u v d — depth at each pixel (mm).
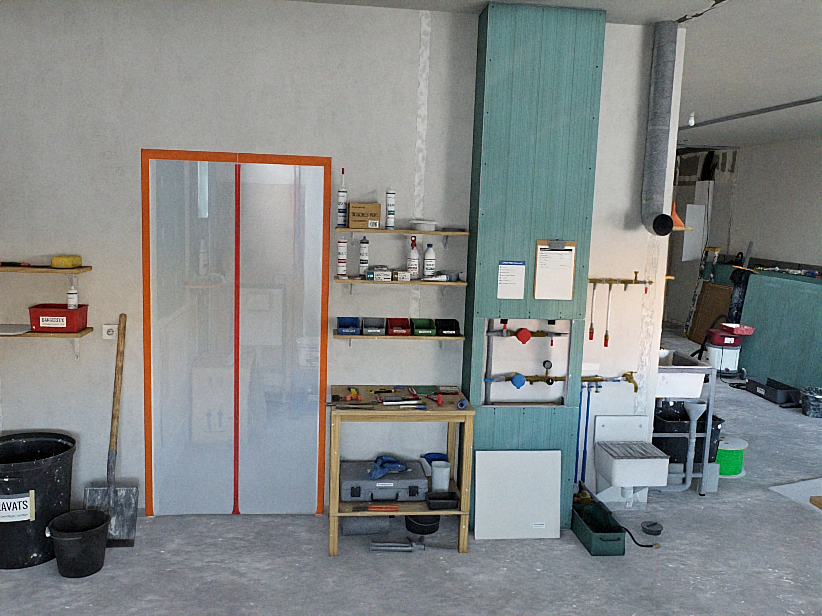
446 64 4071
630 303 4389
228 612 3270
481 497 4092
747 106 6974
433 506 3882
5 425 4056
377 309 4213
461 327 4287
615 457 4146
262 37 3938
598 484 4493
